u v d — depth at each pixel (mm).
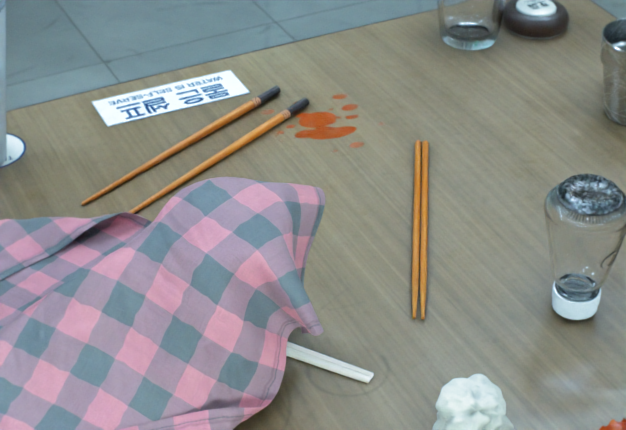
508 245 1089
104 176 1168
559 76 1311
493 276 1056
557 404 938
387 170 1176
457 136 1221
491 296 1036
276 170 1176
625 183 1161
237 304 895
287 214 911
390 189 1152
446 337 997
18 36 3017
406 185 1157
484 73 1315
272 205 912
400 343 992
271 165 1182
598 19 1411
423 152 1190
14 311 1016
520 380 959
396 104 1266
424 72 1315
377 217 1119
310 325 889
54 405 904
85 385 909
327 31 3030
